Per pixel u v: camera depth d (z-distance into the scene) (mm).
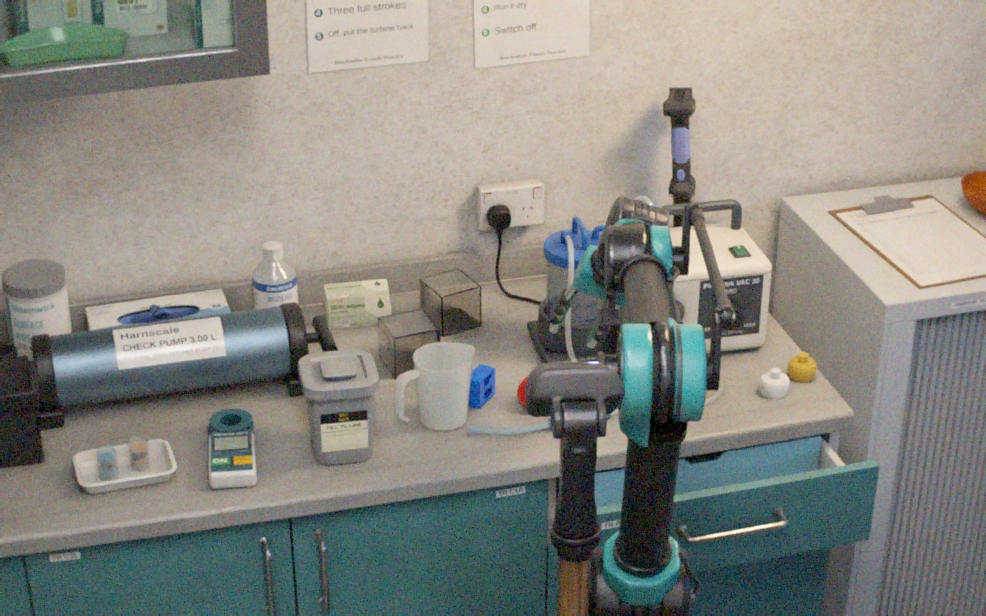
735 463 2828
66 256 2993
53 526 2548
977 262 3072
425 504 2712
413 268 3167
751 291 2938
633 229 2376
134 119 2915
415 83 3025
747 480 2852
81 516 2572
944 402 3114
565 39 3060
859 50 3231
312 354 2709
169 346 2792
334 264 3141
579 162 3180
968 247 3124
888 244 3132
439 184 3125
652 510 2165
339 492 2639
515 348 3015
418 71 3016
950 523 3256
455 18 2990
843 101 3271
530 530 2789
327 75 2974
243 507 2604
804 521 2771
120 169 2949
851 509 2788
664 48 3122
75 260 3001
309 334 2894
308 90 2977
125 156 2941
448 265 3183
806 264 3239
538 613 2873
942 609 3359
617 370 2011
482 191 3117
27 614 2610
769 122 3249
